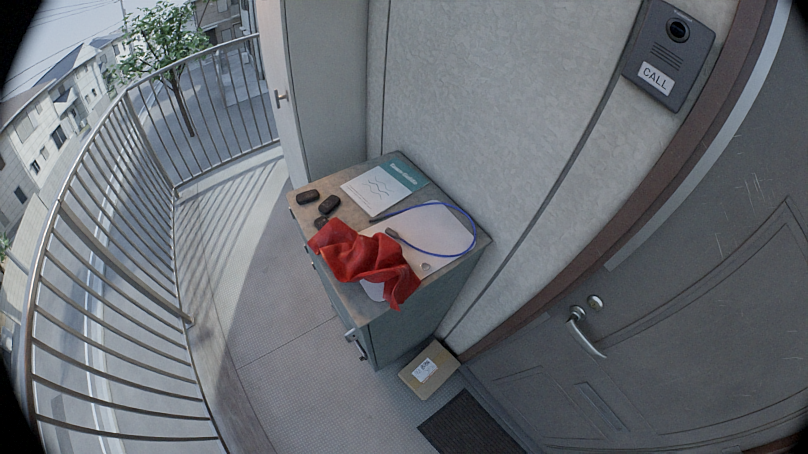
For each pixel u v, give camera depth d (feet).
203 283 4.425
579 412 2.088
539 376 2.484
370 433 3.347
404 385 3.949
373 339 2.056
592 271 1.429
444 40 1.588
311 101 2.448
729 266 0.678
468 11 1.306
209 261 4.773
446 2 1.382
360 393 3.764
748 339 0.549
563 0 0.846
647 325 1.230
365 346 2.202
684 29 0.442
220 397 3.144
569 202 1.415
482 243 2.085
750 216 0.530
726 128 0.535
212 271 4.645
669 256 1.009
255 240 5.324
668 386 1.105
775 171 0.353
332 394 3.675
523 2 1.013
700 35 0.401
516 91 1.373
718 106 0.489
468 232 2.122
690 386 0.930
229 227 5.424
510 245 2.014
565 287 1.633
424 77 1.945
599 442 1.912
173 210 5.039
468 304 2.995
